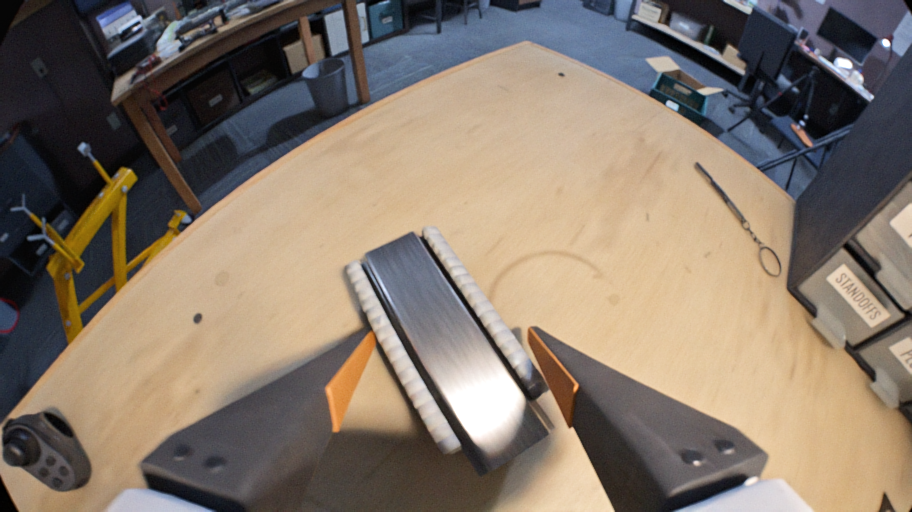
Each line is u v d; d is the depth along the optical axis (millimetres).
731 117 1997
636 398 78
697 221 229
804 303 183
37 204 935
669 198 241
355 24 1393
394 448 148
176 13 1189
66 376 139
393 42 2318
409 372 131
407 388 128
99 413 131
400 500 134
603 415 75
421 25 2543
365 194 234
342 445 147
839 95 1783
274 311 185
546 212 228
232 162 1552
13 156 714
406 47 2250
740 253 214
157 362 159
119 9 872
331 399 92
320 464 140
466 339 138
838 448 122
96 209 762
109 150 1446
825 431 132
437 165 251
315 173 247
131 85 764
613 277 201
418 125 279
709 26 2326
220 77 1595
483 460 113
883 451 110
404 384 130
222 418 63
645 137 284
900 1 837
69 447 100
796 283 183
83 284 1106
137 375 152
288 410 73
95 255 1211
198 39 926
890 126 104
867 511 90
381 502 133
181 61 889
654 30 3004
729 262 209
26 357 823
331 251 208
